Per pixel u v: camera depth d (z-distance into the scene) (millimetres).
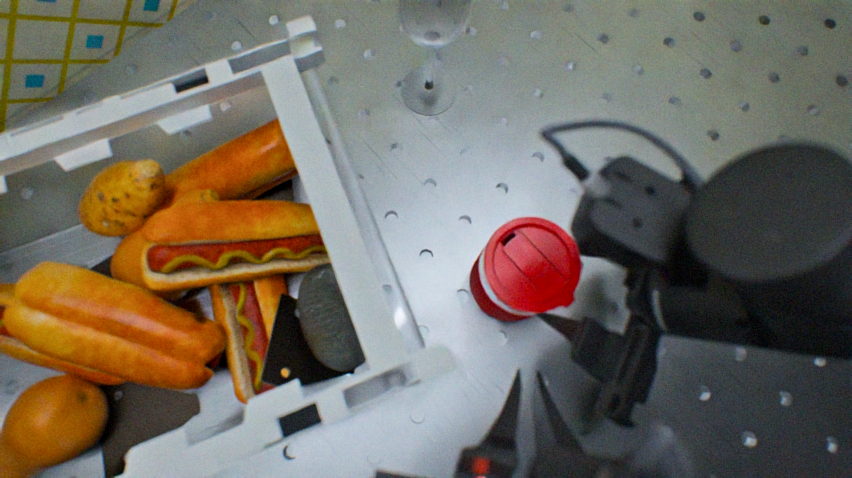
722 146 503
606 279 465
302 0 551
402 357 312
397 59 530
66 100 515
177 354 362
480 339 449
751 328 244
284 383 381
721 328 257
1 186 362
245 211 371
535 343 448
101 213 387
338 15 546
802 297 183
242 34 538
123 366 355
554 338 450
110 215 386
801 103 517
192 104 375
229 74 368
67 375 399
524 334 451
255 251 377
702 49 535
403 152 500
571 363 444
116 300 354
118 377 364
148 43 535
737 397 436
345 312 377
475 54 532
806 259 172
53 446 364
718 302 254
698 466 420
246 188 426
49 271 351
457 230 478
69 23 469
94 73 524
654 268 288
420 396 435
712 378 440
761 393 437
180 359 364
